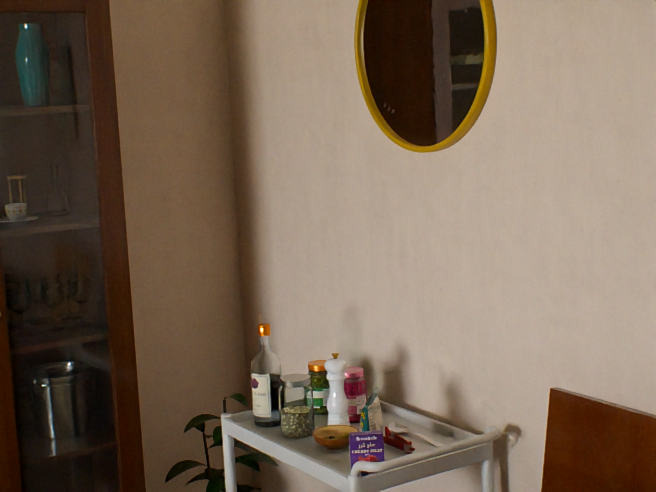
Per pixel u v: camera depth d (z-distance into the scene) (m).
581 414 2.486
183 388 3.751
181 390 3.747
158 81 3.595
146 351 3.663
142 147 3.586
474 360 2.824
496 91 2.636
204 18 3.662
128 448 3.206
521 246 2.627
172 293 3.694
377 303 3.154
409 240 2.993
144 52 3.559
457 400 2.901
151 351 3.673
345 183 3.218
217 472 3.555
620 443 2.391
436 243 2.896
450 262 2.857
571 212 2.478
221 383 3.828
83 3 3.008
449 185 2.824
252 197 3.689
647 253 2.311
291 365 3.605
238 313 3.838
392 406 3.041
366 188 3.132
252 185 3.679
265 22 3.485
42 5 2.948
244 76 3.637
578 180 2.449
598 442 2.442
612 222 2.381
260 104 3.572
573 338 2.520
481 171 2.715
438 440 2.807
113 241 3.120
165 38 3.593
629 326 2.376
